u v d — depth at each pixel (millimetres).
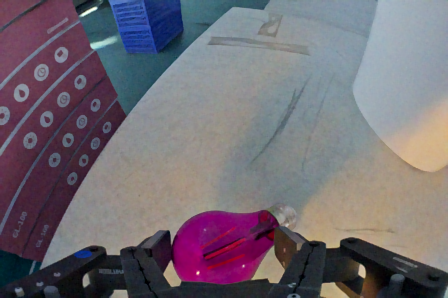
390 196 158
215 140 207
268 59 298
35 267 360
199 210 165
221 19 414
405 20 108
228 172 185
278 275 130
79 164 428
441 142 124
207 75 275
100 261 65
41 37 235
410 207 147
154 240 96
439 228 123
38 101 274
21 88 229
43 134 302
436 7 68
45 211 328
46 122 304
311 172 182
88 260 58
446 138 116
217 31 369
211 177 183
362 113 221
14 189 241
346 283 64
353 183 171
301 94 247
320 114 226
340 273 67
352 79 272
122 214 161
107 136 515
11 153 230
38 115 280
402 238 130
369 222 146
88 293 57
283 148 199
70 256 57
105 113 484
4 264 241
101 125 481
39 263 380
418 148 152
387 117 177
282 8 480
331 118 222
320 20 434
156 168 190
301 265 53
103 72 426
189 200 170
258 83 261
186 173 186
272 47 324
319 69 284
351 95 248
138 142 209
